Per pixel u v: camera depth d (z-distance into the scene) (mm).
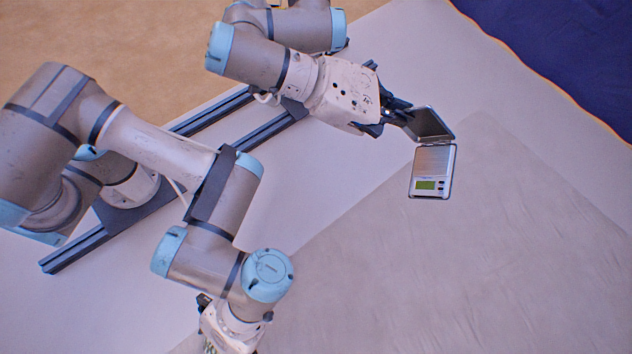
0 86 1815
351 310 698
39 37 1973
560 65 974
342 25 479
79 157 535
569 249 801
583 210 848
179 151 407
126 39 2028
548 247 798
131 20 2094
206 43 2074
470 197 834
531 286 755
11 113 326
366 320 693
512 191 852
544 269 774
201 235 394
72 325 642
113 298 668
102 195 672
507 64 1038
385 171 843
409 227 786
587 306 748
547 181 874
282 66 420
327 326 681
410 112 526
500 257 776
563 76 989
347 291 713
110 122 369
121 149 388
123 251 706
